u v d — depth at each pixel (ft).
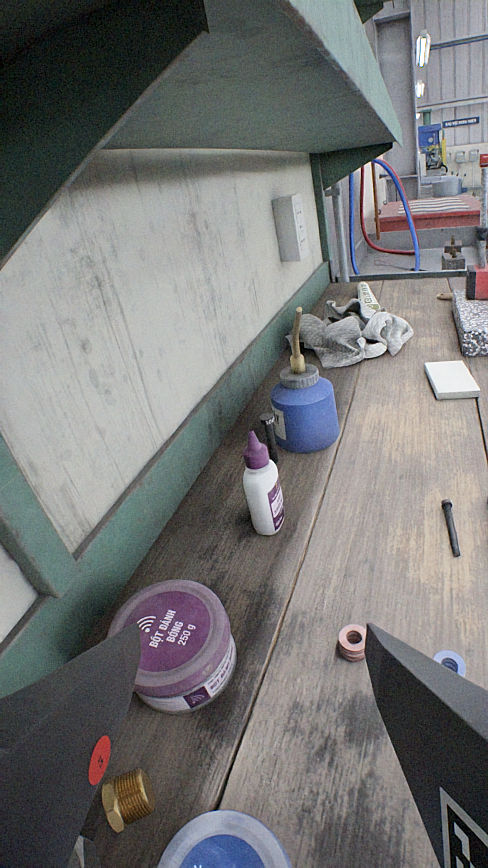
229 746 0.804
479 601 0.981
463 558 1.103
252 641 1.018
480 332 2.044
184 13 0.283
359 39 0.606
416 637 0.940
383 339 2.262
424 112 25.346
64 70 0.335
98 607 1.127
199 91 0.636
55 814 0.212
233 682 0.930
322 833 0.646
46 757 0.209
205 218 1.680
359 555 1.194
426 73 29.382
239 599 1.139
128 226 1.232
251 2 0.343
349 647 0.892
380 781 0.700
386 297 3.248
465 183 32.373
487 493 1.292
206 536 1.377
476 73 28.175
